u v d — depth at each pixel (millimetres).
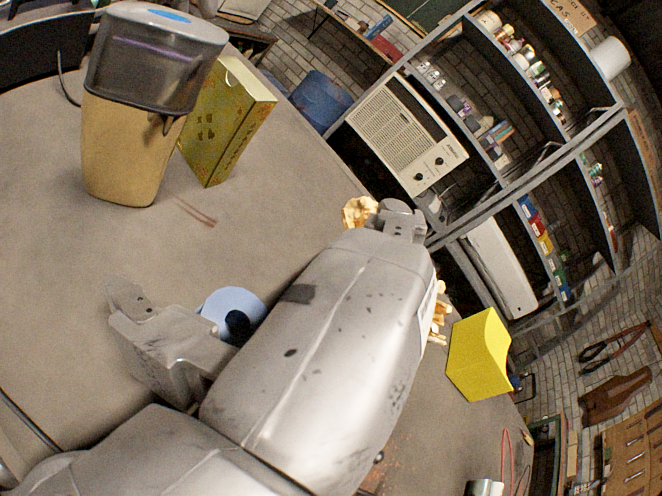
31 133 98
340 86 1730
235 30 1356
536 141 1300
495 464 275
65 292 98
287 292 63
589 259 1348
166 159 133
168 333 70
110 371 99
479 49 1190
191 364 62
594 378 1185
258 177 258
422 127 1177
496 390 275
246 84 152
